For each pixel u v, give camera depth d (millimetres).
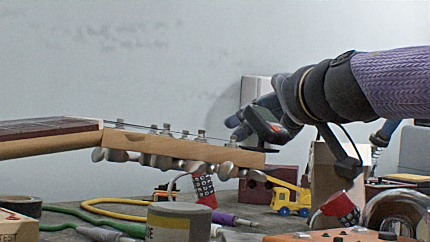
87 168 1177
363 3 1622
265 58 1429
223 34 1352
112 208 1119
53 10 1116
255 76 1374
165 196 1194
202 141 748
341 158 984
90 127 673
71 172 1158
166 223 834
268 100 1103
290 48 1475
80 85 1157
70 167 1156
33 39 1098
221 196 1298
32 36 1096
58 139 651
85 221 1013
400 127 1752
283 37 1459
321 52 1539
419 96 800
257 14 1406
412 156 1567
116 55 1198
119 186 1221
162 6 1254
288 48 1471
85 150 1172
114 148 691
